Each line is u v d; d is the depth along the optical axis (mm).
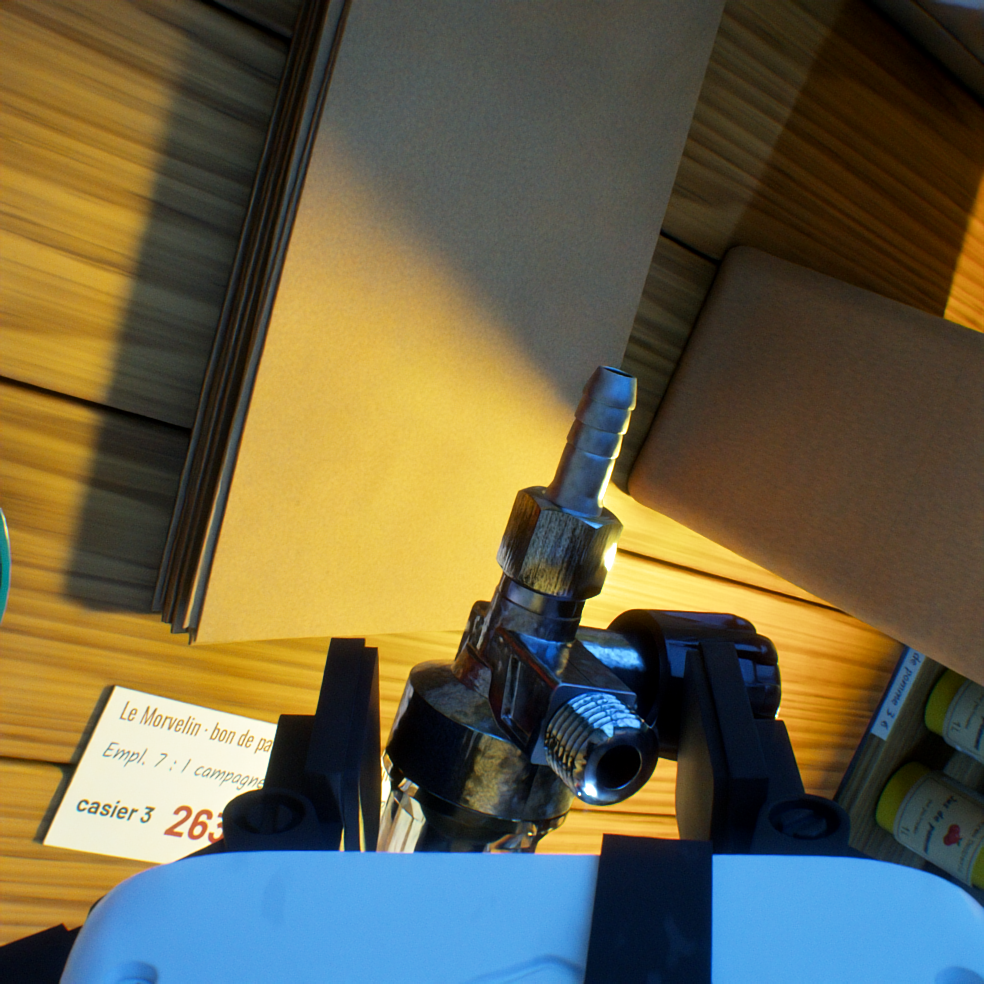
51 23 474
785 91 708
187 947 153
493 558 656
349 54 520
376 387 582
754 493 685
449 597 647
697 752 224
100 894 618
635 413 722
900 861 1741
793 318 688
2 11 462
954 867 1565
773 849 193
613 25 591
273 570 581
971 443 618
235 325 550
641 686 246
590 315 641
